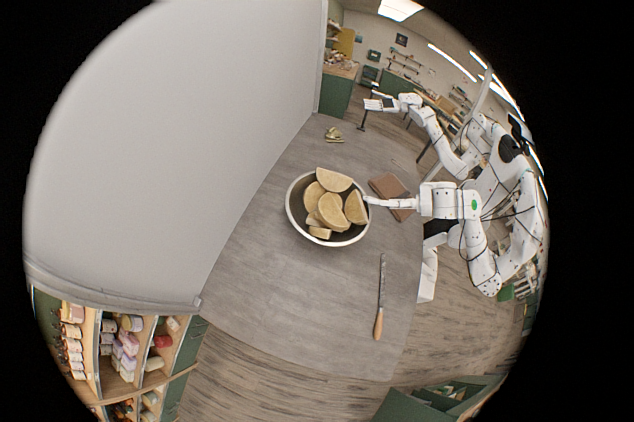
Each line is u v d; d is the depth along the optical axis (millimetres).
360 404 751
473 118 220
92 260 129
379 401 734
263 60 301
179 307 368
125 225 192
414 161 815
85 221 108
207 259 505
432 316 1021
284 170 736
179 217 327
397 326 455
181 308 378
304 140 836
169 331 680
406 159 815
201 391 807
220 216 497
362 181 716
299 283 536
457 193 247
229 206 528
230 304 505
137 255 233
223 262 564
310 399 820
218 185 427
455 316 967
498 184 178
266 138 568
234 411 745
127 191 177
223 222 528
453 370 661
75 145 52
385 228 616
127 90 87
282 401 816
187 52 124
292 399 824
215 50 167
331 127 906
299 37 338
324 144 823
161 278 315
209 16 78
